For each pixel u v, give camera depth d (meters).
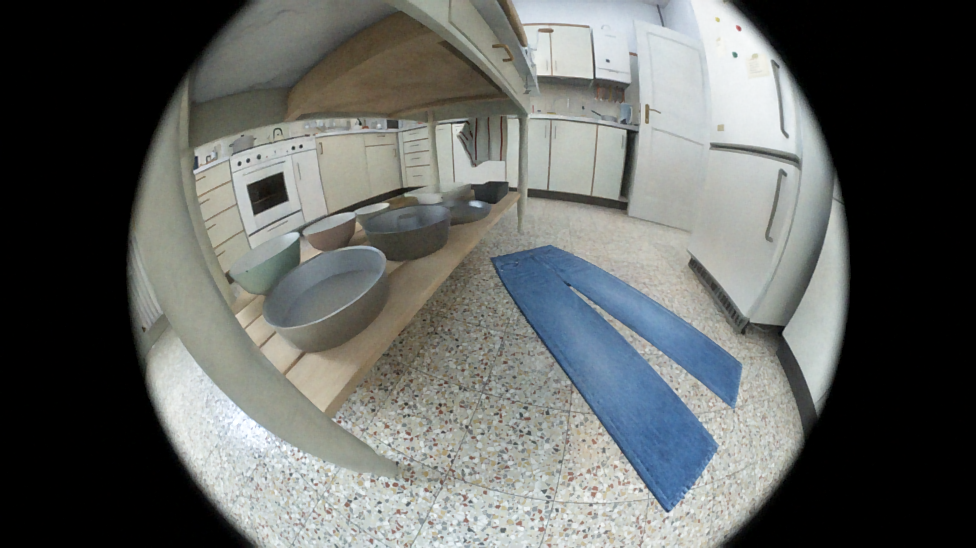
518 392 0.426
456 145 2.051
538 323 0.607
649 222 1.592
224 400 0.211
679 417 0.284
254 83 0.156
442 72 0.388
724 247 0.538
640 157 1.387
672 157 1.239
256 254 0.346
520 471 0.273
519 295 0.723
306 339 0.211
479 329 0.600
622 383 0.405
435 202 0.878
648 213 1.586
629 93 1.561
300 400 0.117
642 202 1.569
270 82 0.204
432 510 0.200
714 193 0.585
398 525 0.160
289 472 0.170
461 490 0.240
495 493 0.236
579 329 0.575
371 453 0.198
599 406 0.367
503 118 0.992
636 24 0.657
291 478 0.160
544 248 1.044
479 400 0.411
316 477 0.192
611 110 1.769
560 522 0.172
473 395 0.422
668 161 1.276
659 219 1.558
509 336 0.575
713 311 0.565
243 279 0.238
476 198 0.893
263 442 0.194
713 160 0.546
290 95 0.293
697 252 0.753
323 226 0.546
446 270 0.426
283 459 0.189
